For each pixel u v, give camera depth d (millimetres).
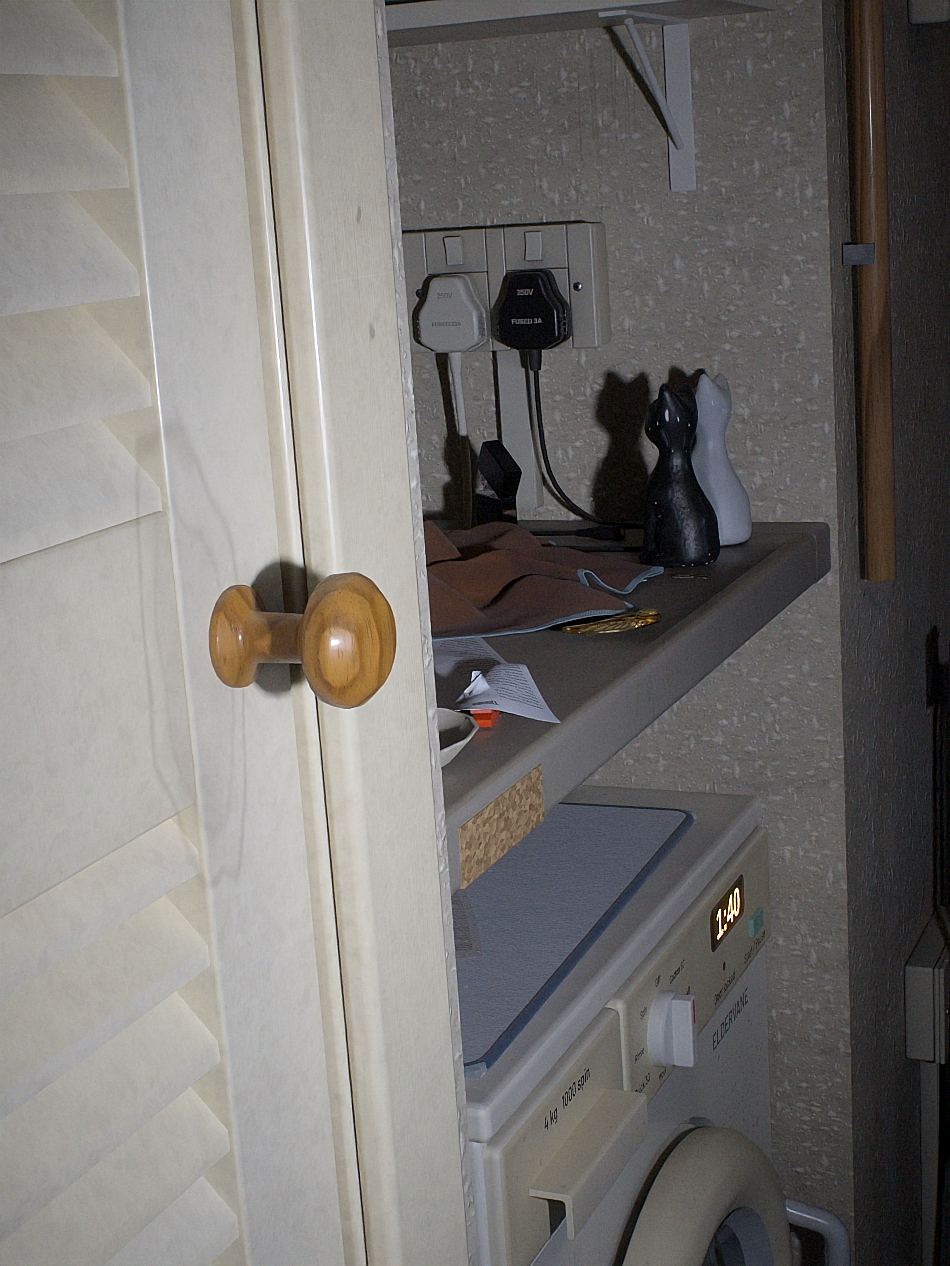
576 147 1375
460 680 996
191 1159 600
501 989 1096
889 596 1527
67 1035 541
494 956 1143
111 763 550
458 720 876
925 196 1616
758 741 1424
